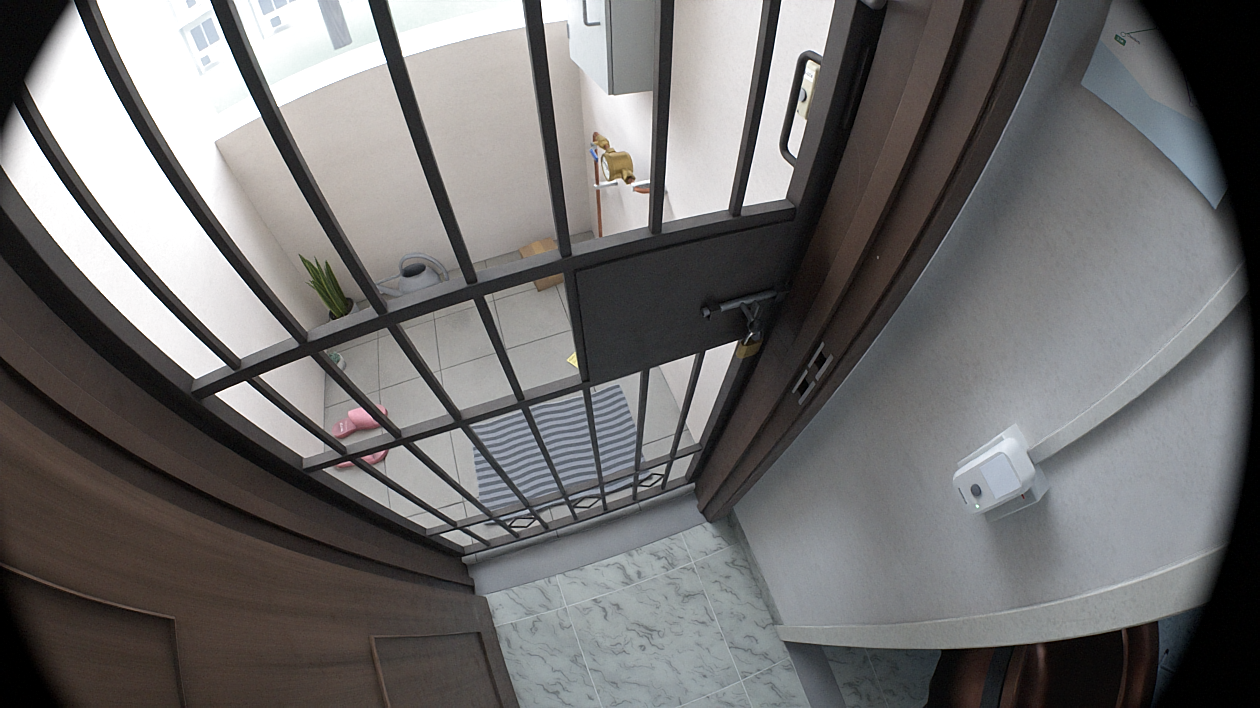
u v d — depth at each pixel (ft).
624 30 2.459
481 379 5.756
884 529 2.004
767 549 3.770
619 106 4.003
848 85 1.125
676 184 3.416
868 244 1.337
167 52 2.325
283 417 4.438
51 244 0.544
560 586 4.322
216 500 1.269
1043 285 0.886
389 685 1.769
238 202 4.115
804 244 1.795
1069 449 0.872
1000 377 1.143
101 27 0.288
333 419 5.481
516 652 3.928
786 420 2.362
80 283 0.688
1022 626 1.020
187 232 3.057
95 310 0.758
